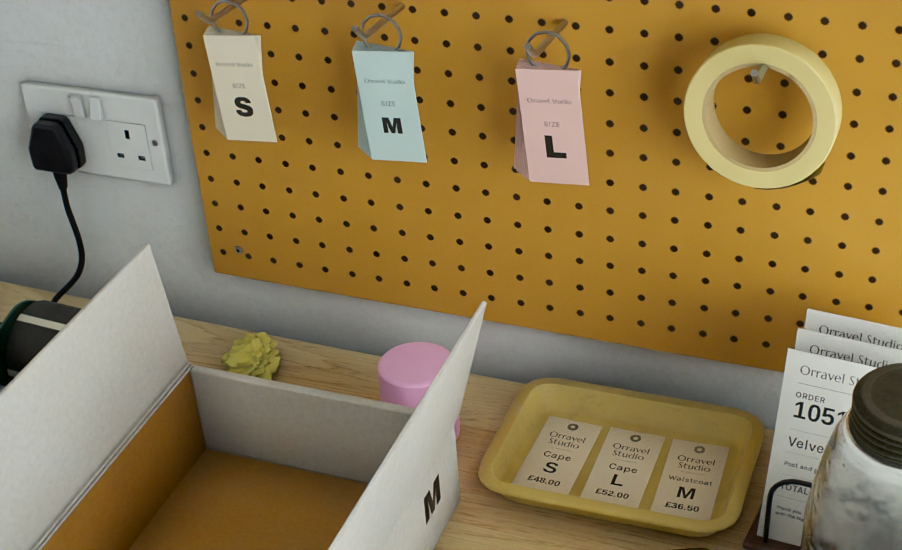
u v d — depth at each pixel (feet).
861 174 3.215
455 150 3.596
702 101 3.109
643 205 3.479
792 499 3.289
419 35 3.453
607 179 3.477
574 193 3.535
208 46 3.519
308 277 4.012
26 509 3.044
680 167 3.383
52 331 3.696
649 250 3.543
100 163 4.123
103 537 3.316
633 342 3.715
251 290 4.212
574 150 3.294
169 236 4.218
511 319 3.824
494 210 3.652
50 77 4.055
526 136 3.321
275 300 4.197
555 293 3.723
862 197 3.245
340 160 3.747
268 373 3.978
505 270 3.743
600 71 3.324
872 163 3.189
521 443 3.691
